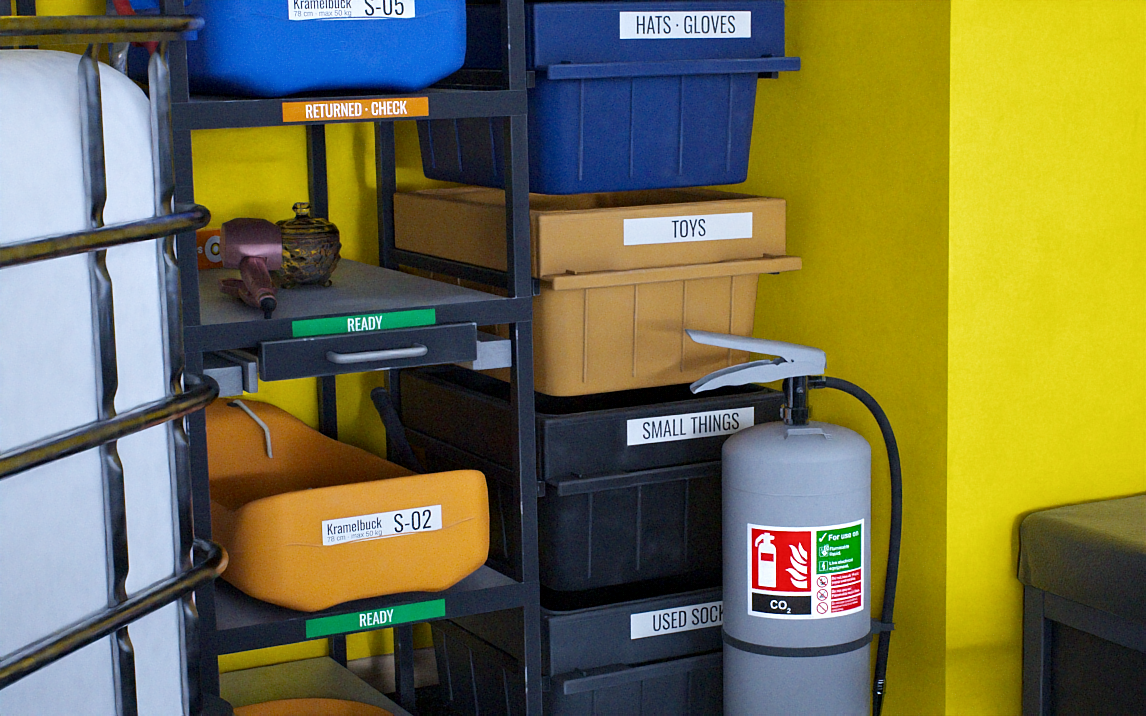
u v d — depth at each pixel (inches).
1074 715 112.35
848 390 112.34
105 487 91.45
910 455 114.61
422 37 107.40
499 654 122.65
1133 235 115.61
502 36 110.80
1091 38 112.35
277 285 120.64
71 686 90.11
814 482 109.21
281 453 132.86
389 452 134.14
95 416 91.11
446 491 111.28
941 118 109.35
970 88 109.08
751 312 121.16
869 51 114.37
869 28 114.16
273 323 106.26
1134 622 106.57
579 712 119.29
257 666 142.55
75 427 89.69
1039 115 111.43
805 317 122.44
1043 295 113.24
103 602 92.24
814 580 110.06
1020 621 115.64
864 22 114.52
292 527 107.32
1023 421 113.79
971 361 111.57
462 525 111.96
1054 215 112.84
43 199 86.87
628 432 117.11
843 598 110.80
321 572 108.45
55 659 86.47
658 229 116.22
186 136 102.89
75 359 89.50
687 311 118.98
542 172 114.74
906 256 113.19
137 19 90.37
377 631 146.37
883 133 113.96
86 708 91.27
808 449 109.41
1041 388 114.06
